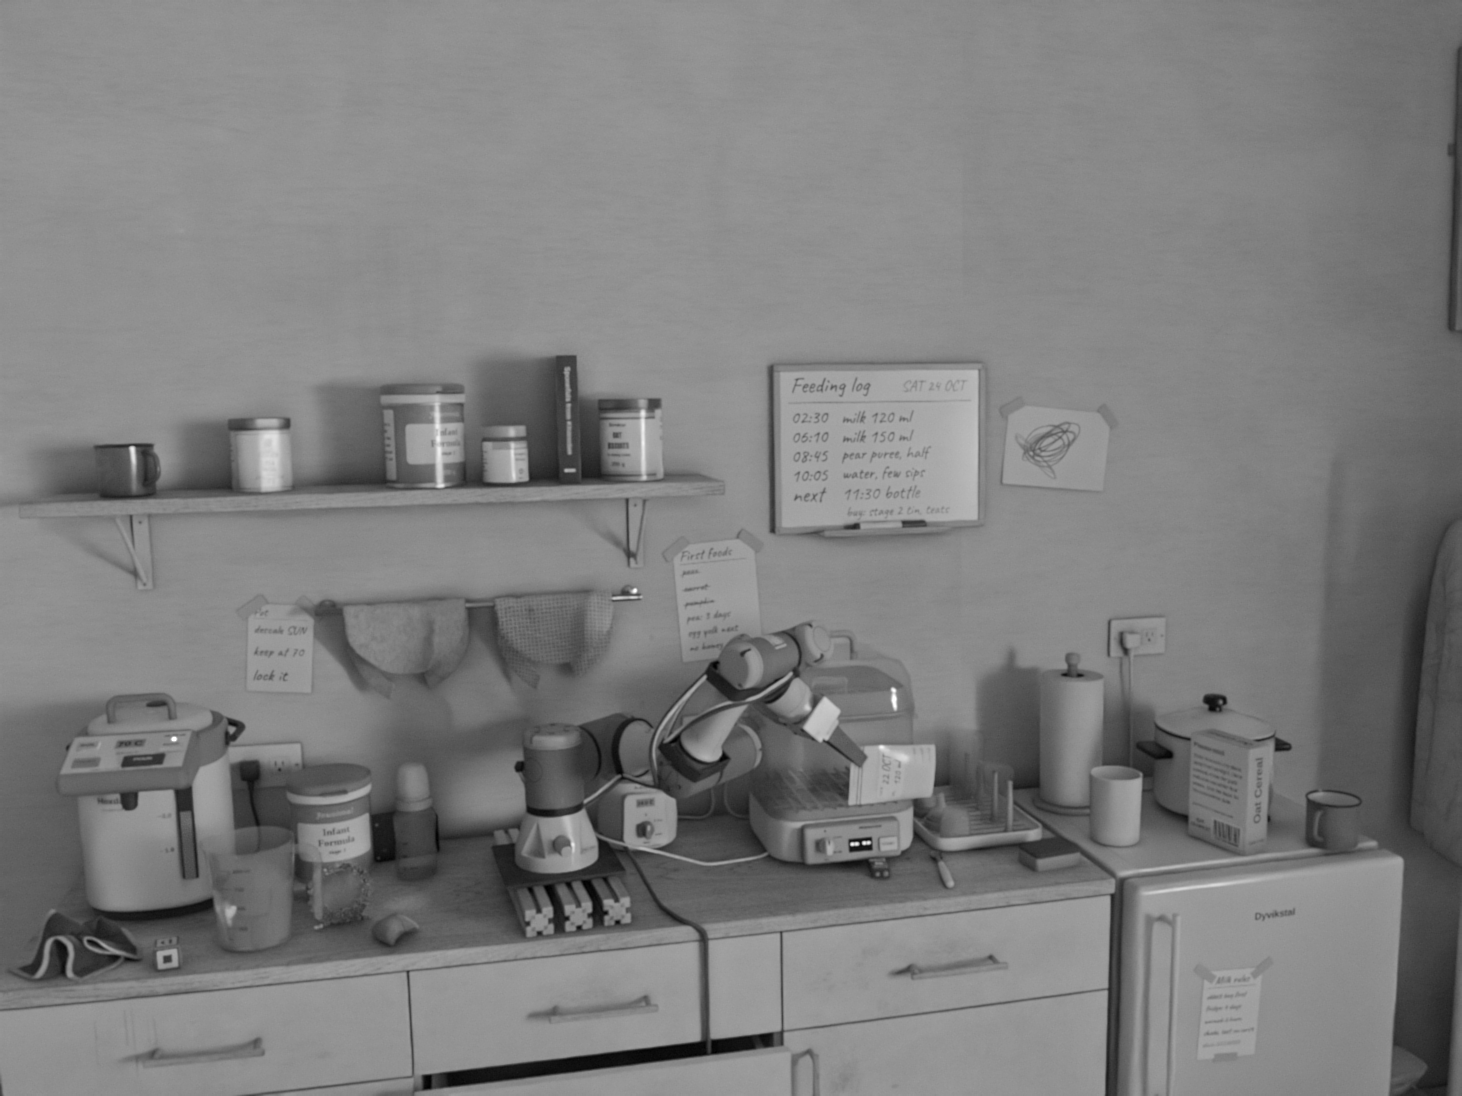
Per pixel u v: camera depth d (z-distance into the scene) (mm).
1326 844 2037
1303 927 1985
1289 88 2380
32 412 1970
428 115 2050
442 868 2035
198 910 1861
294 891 1904
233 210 2002
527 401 2136
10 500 1977
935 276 2268
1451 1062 2342
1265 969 1977
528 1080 1731
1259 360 2429
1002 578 2361
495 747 2189
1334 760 2568
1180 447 2412
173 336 2003
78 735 1845
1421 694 2520
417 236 2067
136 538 2019
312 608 2094
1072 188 2306
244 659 2082
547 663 2125
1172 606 2446
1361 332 2471
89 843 1818
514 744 2196
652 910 1855
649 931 1787
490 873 2011
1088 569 2398
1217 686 2488
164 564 2038
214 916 1849
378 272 2060
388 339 2076
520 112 2081
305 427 2062
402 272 2069
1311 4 2371
